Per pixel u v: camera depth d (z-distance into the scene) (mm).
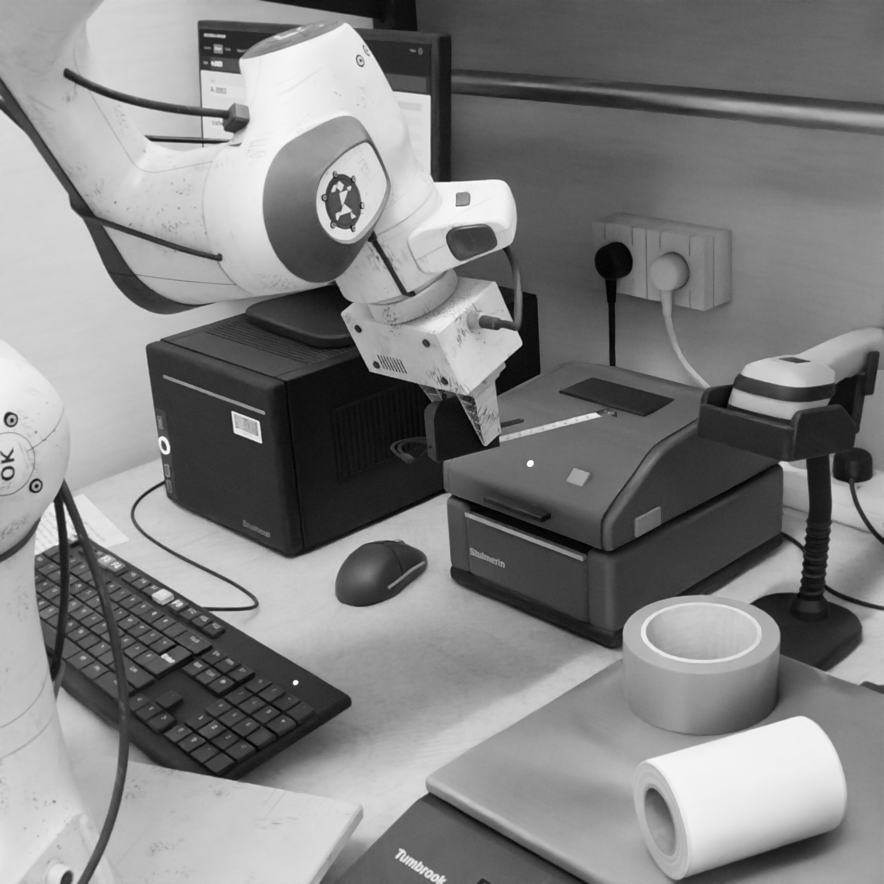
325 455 1388
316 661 1212
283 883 887
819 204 1429
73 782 838
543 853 857
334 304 1508
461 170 1795
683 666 942
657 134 1552
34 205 1502
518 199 1737
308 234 829
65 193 1524
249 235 829
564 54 1614
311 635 1254
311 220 827
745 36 1432
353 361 1386
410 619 1270
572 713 986
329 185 836
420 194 930
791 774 805
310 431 1368
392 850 903
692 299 1522
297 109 851
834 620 1189
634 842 851
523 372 1560
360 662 1206
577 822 873
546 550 1214
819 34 1370
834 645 1152
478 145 1760
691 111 1251
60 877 797
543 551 1217
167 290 892
